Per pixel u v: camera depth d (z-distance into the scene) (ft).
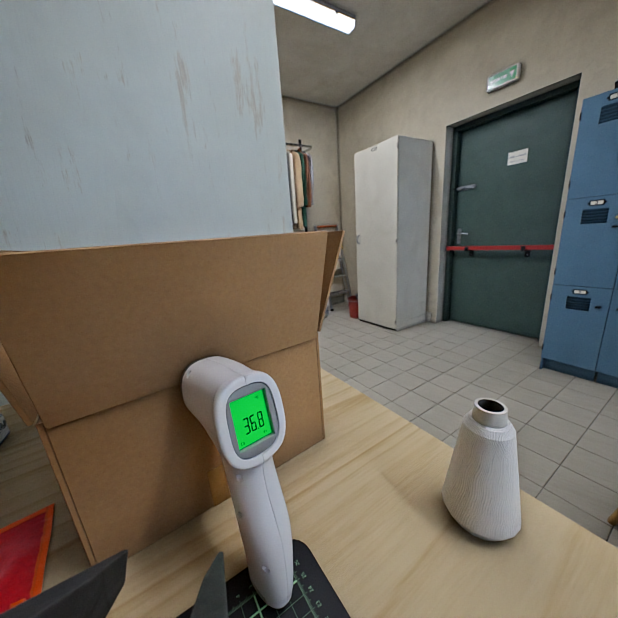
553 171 7.445
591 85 6.151
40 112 1.902
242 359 0.829
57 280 0.498
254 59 2.522
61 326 0.529
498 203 8.671
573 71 6.336
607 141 5.156
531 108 7.562
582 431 4.764
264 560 0.566
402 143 8.555
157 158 2.291
